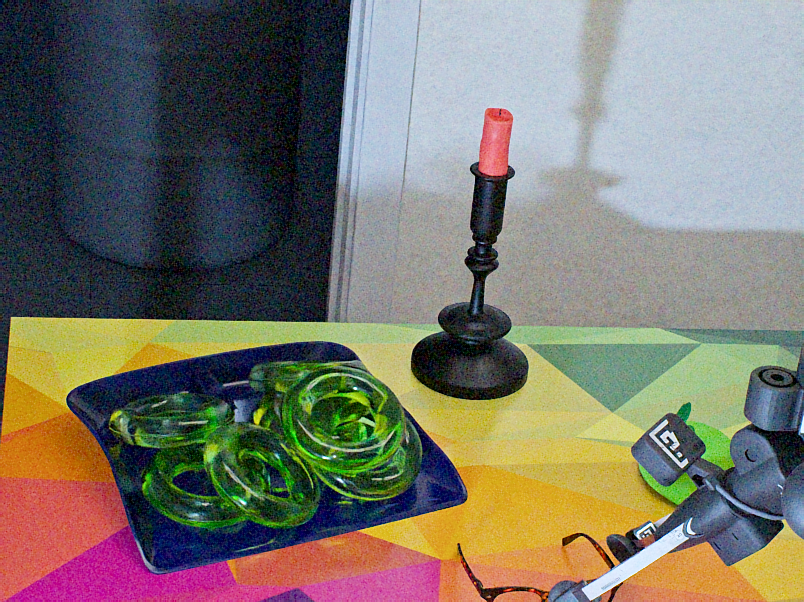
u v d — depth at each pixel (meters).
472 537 2.027
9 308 3.824
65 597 1.886
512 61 2.634
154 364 2.266
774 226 2.794
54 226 4.132
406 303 2.782
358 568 1.965
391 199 2.694
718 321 2.855
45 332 2.307
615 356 2.372
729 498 1.741
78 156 3.928
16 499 2.016
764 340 2.437
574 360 2.355
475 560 1.993
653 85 2.674
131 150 3.852
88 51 3.813
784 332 2.459
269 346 2.235
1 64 4.841
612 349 2.386
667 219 2.770
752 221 2.787
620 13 2.621
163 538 1.971
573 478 2.137
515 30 2.615
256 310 3.899
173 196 3.892
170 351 2.294
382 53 2.596
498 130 2.163
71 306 3.851
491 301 2.797
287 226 4.129
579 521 2.068
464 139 2.678
